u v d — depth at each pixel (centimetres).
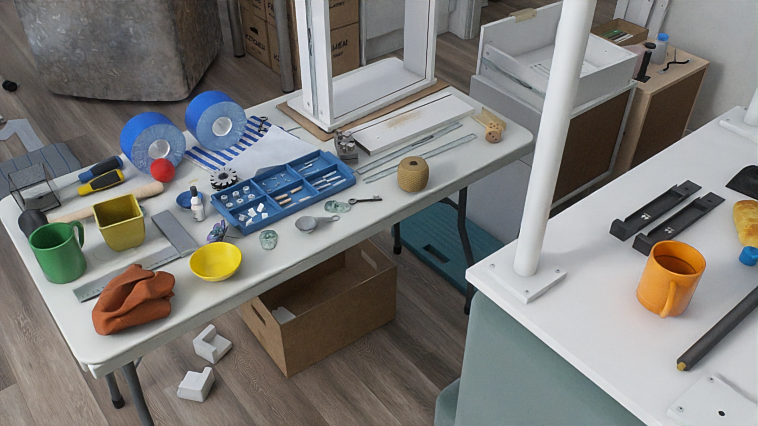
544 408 108.4
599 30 270.9
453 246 242.3
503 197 241.0
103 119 314.8
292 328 188.9
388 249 245.8
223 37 384.4
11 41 379.1
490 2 426.1
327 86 162.6
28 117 315.9
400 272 236.5
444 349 210.0
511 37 233.9
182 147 157.3
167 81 314.2
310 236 140.5
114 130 307.5
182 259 134.9
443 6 371.7
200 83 342.2
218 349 206.8
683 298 101.9
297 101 179.4
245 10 351.5
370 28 345.8
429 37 180.9
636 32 271.8
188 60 320.7
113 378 185.3
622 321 104.2
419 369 204.0
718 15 262.2
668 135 267.2
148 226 142.8
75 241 127.4
